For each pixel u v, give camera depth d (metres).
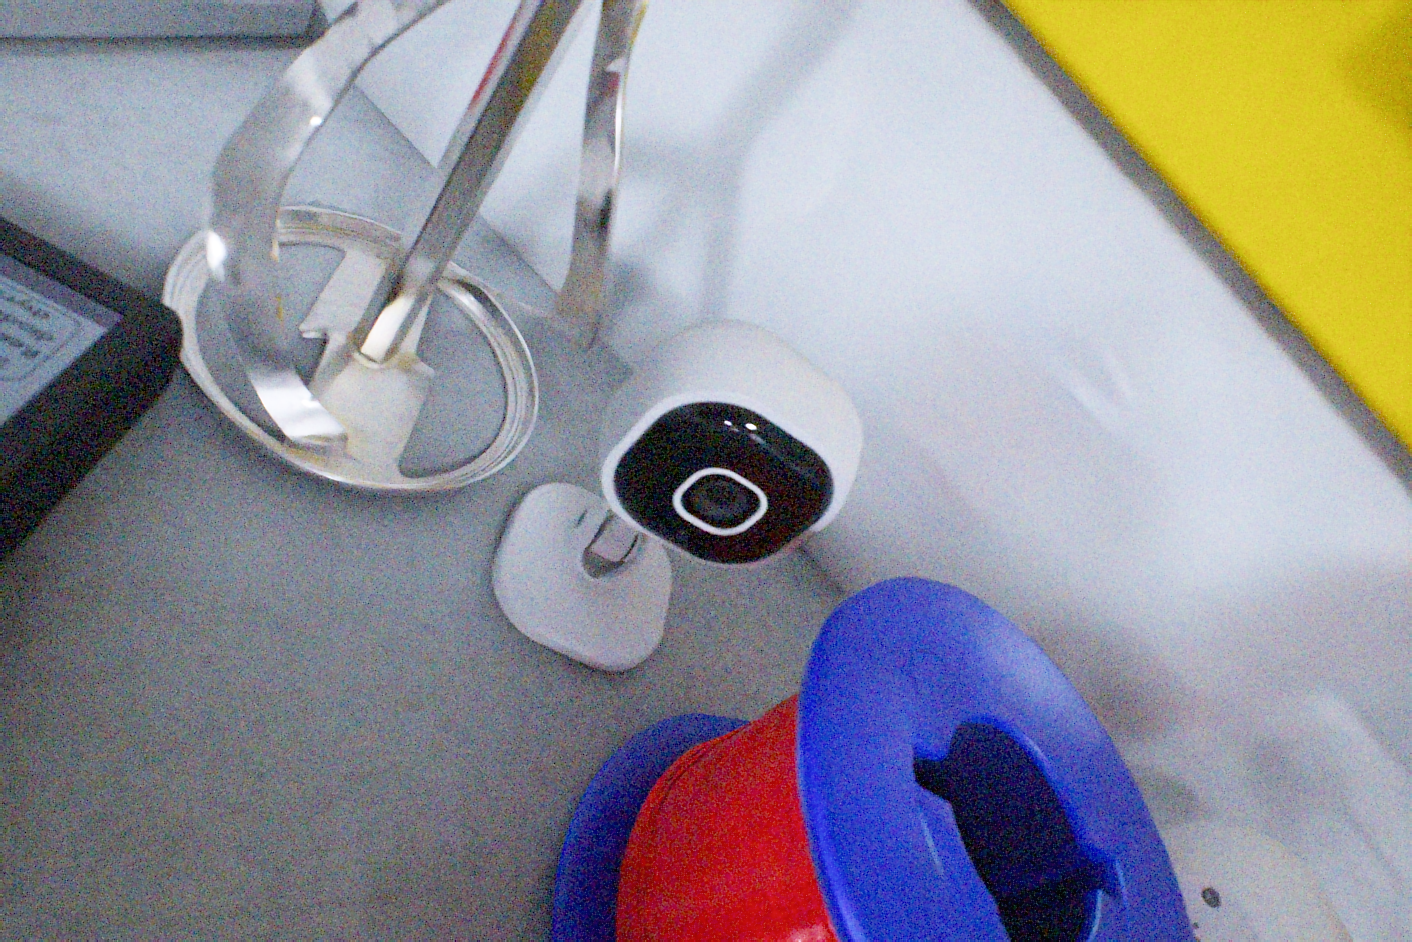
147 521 0.154
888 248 0.222
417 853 0.151
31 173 0.178
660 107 0.230
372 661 0.165
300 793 0.145
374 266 0.223
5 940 0.113
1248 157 0.171
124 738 0.133
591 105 0.148
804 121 0.216
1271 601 0.222
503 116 0.157
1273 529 0.214
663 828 0.160
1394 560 0.205
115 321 0.145
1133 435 0.217
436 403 0.213
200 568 0.155
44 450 0.127
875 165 0.213
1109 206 0.196
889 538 0.263
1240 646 0.231
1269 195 0.172
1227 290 0.194
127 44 0.216
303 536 0.171
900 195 0.214
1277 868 0.171
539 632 0.189
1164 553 0.228
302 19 0.254
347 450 0.185
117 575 0.146
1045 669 0.168
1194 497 0.218
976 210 0.208
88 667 0.136
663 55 0.223
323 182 0.233
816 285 0.235
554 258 0.267
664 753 0.191
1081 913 0.138
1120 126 0.179
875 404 0.244
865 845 0.111
